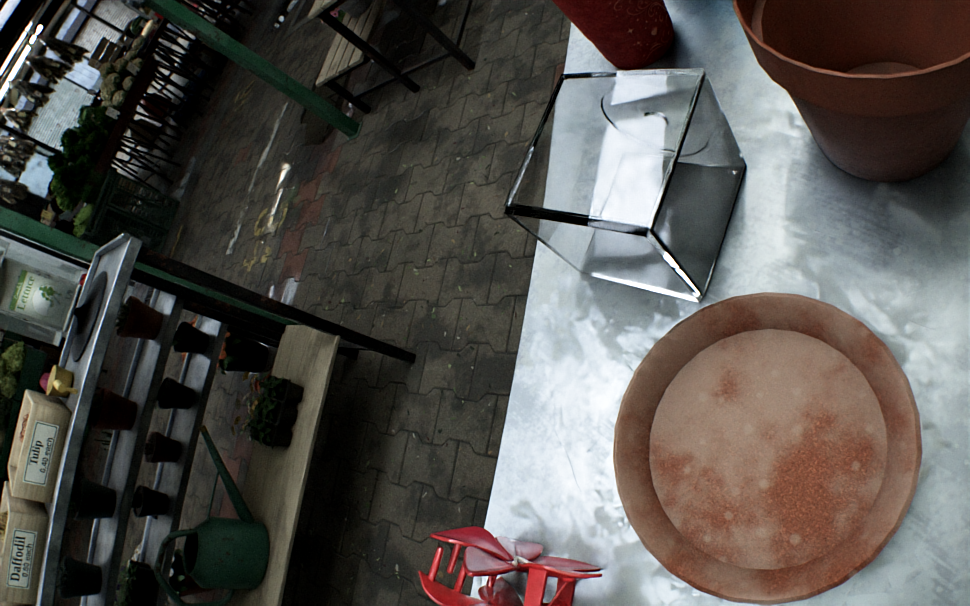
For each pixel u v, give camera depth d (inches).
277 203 106.96
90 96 364.35
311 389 55.09
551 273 12.10
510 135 66.35
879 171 7.44
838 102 5.87
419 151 78.48
